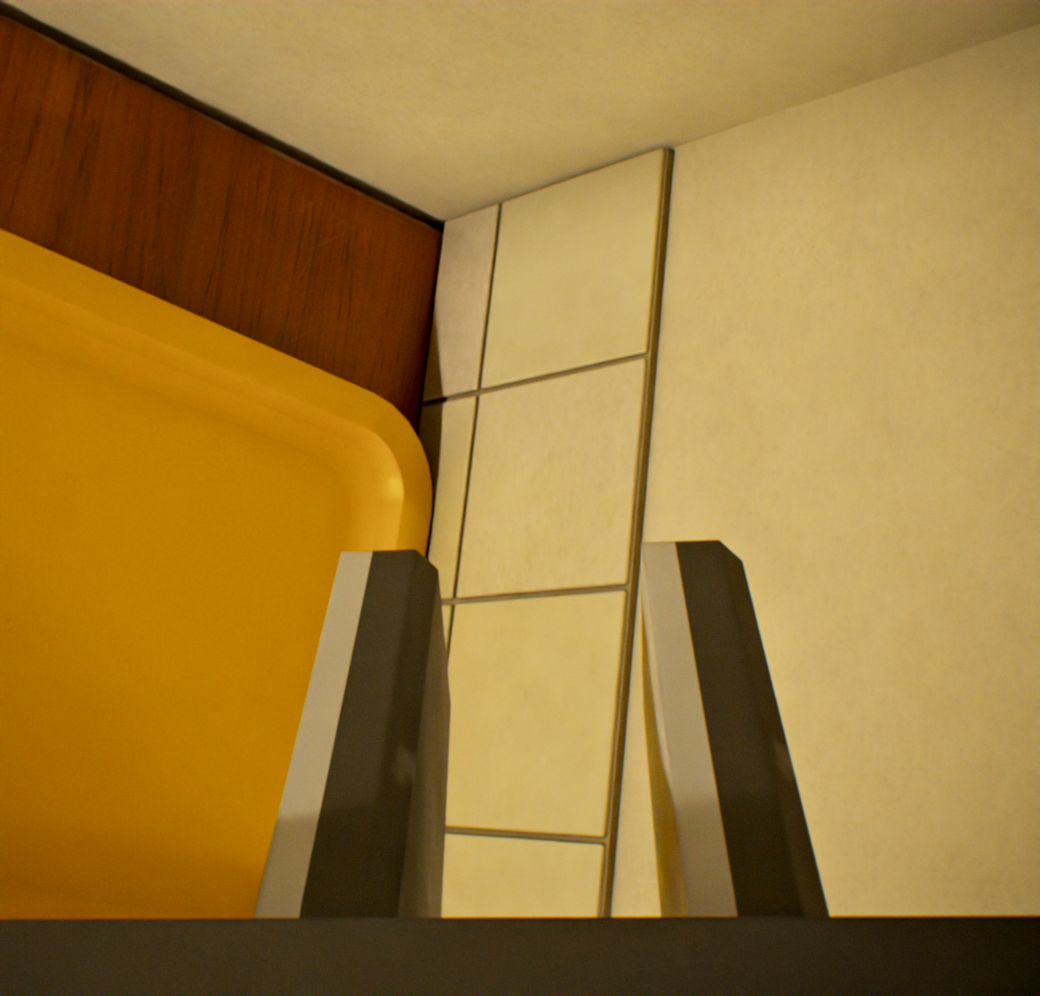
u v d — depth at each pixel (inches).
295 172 28.99
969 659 20.57
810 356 23.91
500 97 26.52
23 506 24.26
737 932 3.30
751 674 4.89
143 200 26.70
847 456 22.89
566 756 24.87
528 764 25.42
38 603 24.19
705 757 4.51
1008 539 20.65
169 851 25.08
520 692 26.01
